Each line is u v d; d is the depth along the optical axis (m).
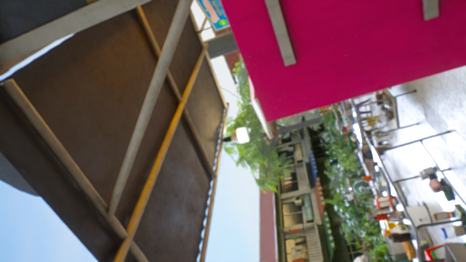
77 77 0.913
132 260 0.983
